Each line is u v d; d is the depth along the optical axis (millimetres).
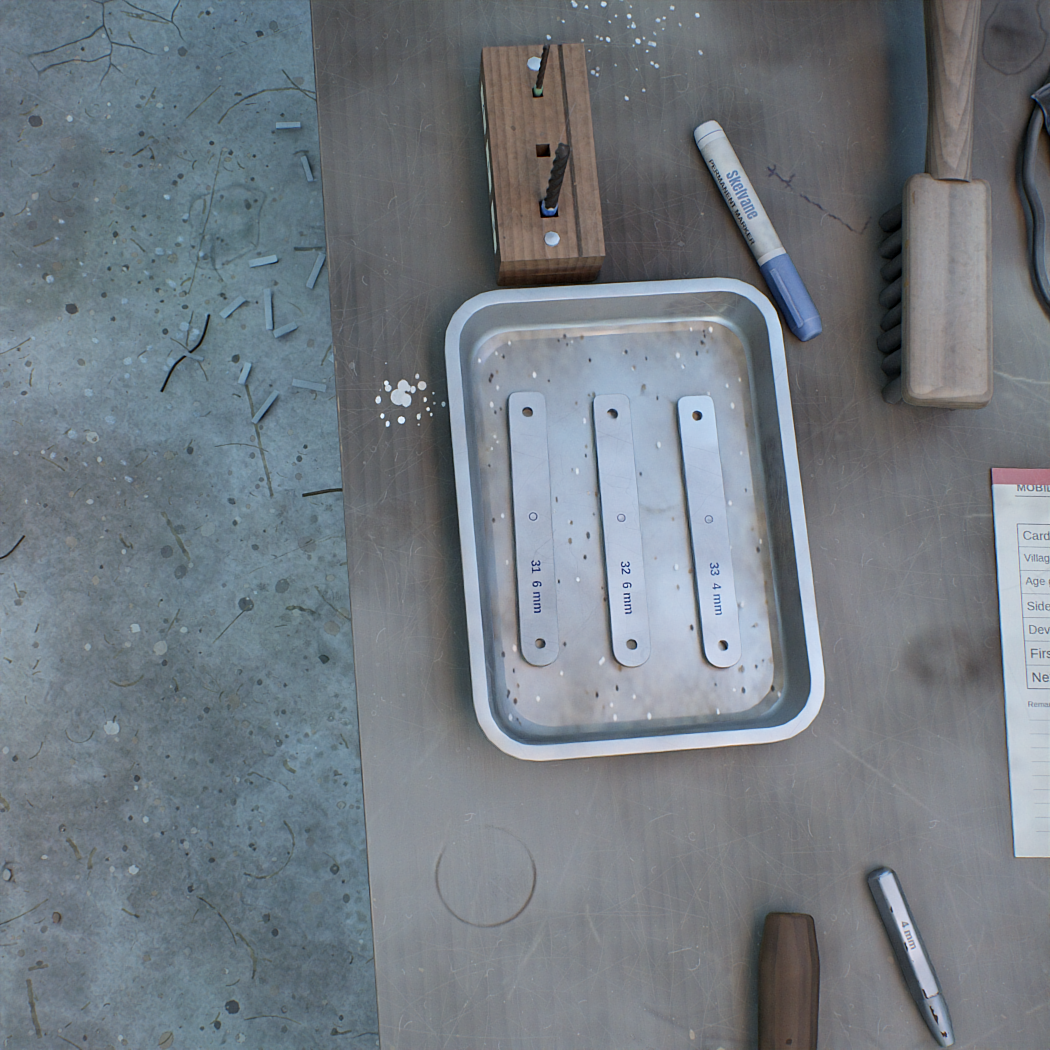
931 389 948
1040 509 992
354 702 1746
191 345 1815
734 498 982
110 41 1883
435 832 932
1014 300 1022
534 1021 915
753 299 979
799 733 958
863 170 1034
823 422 998
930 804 954
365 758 938
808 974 904
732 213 1014
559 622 960
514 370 990
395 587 960
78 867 1693
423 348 991
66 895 1686
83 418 1790
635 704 953
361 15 1033
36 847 1694
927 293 959
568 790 942
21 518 1763
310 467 1796
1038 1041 930
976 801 956
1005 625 976
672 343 1000
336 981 1686
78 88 1869
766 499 979
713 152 1013
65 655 1736
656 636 962
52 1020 1660
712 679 959
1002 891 946
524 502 966
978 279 963
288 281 1838
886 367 1000
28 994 1664
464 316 965
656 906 932
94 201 1842
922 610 977
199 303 1826
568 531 971
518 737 932
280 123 1868
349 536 964
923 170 1036
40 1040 1655
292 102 1883
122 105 1868
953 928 940
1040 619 979
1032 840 951
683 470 980
